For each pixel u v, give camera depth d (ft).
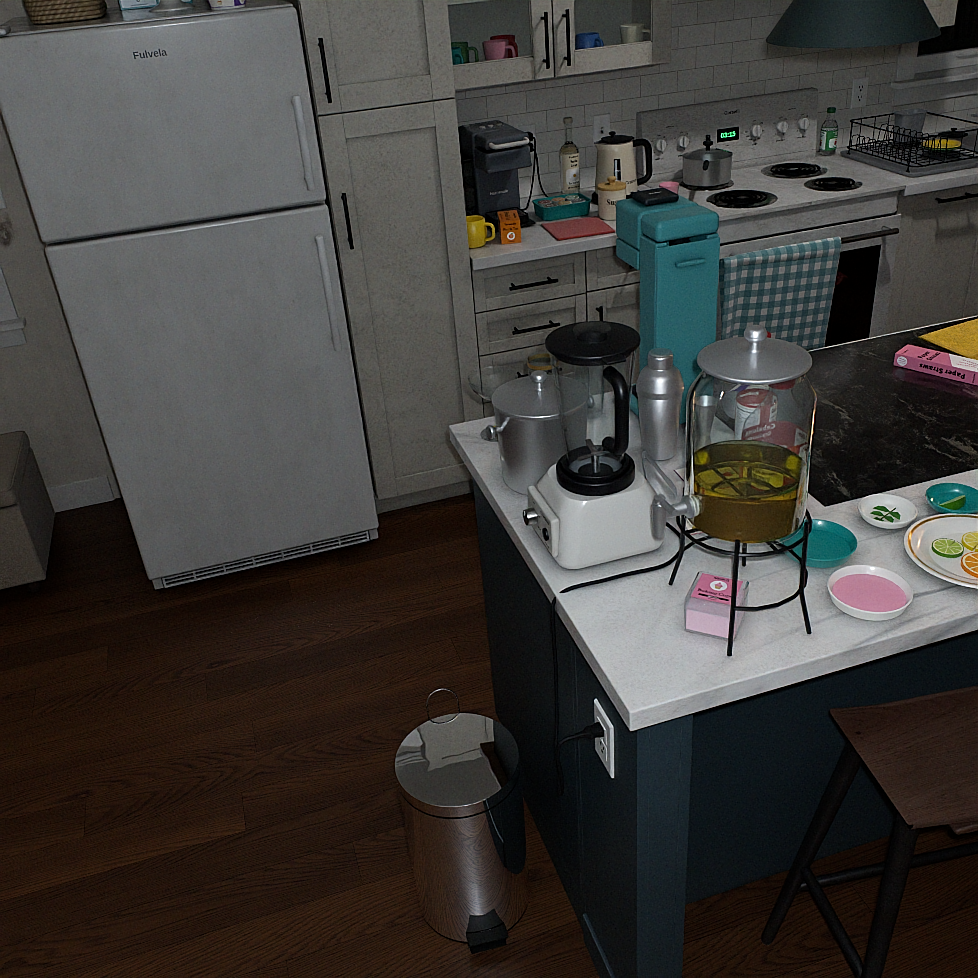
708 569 5.245
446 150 9.665
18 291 11.013
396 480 11.275
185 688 9.263
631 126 12.231
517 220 10.486
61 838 7.817
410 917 6.961
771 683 4.567
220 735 8.685
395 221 9.874
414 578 10.520
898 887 5.030
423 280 10.258
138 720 8.932
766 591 5.044
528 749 7.212
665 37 10.839
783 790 6.586
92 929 7.074
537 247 10.411
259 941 6.887
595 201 11.696
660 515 4.457
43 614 10.466
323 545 10.927
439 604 10.090
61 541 11.724
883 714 5.400
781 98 12.454
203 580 10.789
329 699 8.980
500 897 6.584
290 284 9.204
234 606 10.330
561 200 11.383
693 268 6.068
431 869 6.440
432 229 10.028
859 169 12.180
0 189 10.473
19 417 11.679
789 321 11.506
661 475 6.087
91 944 6.968
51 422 11.822
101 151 8.195
